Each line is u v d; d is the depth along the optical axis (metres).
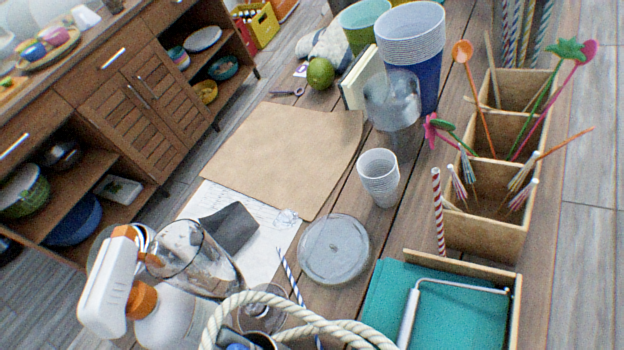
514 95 0.483
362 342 0.334
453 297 0.346
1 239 1.949
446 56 0.649
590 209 1.120
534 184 0.323
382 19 0.503
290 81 0.763
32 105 1.222
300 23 2.615
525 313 0.353
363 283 0.426
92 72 1.373
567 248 1.070
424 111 0.560
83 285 1.617
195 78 2.316
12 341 1.539
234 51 2.165
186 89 1.764
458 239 0.391
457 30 0.689
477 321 0.327
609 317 0.931
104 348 1.367
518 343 0.339
